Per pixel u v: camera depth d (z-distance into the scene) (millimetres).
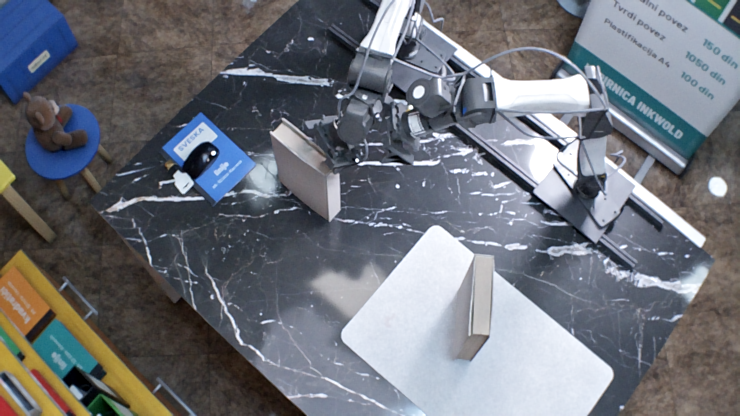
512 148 1833
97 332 2146
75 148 2364
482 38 2917
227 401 2361
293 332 1648
